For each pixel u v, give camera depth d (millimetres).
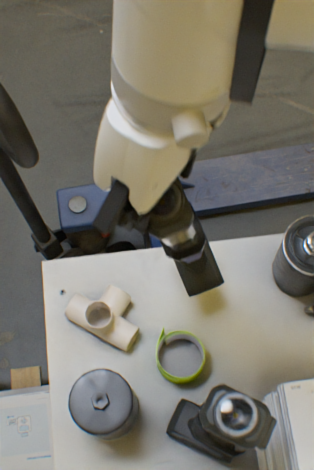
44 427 1487
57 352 917
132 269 952
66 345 920
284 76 2056
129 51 339
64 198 1482
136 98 371
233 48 326
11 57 2098
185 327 924
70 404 767
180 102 360
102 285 946
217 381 900
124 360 911
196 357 911
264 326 922
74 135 2007
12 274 1873
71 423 886
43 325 1825
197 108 368
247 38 303
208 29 302
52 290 945
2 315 1836
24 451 1472
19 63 2091
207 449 837
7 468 1461
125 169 431
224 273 947
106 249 1707
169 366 907
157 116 377
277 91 2040
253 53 314
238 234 1896
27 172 1971
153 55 327
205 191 1859
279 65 2069
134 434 880
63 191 1487
